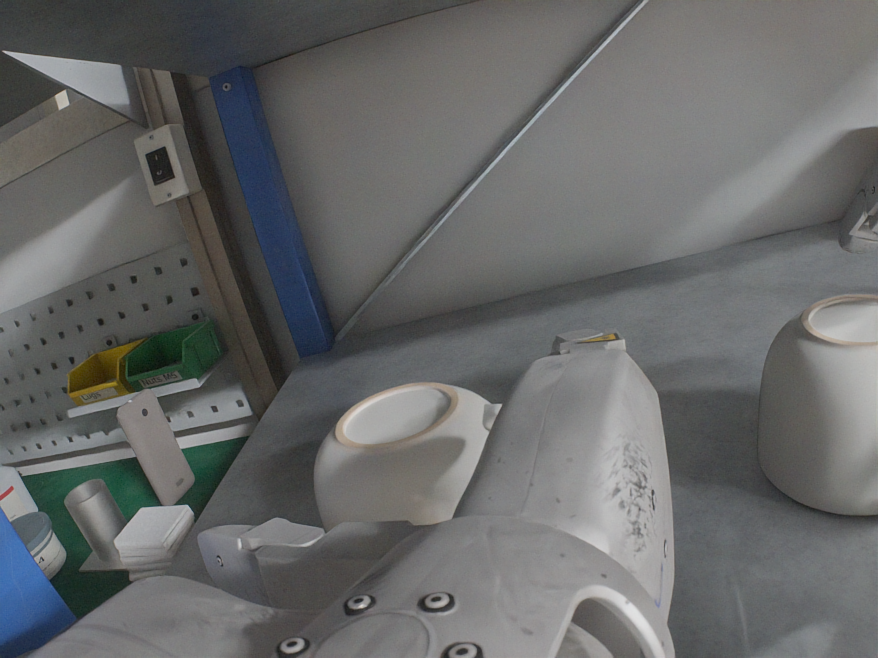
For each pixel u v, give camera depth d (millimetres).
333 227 656
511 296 676
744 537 230
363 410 296
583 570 76
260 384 675
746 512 244
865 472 202
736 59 565
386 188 638
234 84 555
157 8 299
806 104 575
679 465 296
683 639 191
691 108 590
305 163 631
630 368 138
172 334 647
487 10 566
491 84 594
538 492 102
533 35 573
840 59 551
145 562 425
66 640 66
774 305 445
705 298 503
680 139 603
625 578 79
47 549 467
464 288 675
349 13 478
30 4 219
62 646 64
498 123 609
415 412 278
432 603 64
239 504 381
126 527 443
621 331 488
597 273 662
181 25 351
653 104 592
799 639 169
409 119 611
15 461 749
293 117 613
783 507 237
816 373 218
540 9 562
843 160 594
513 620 63
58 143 625
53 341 671
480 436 257
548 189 631
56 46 284
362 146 623
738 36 555
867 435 198
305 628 72
